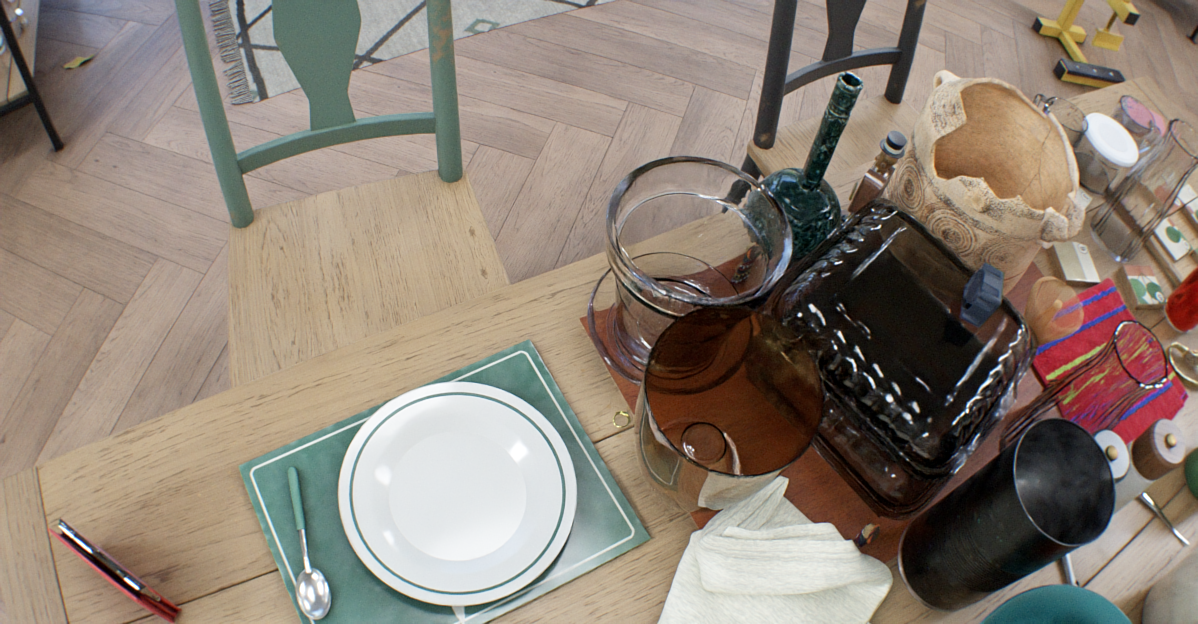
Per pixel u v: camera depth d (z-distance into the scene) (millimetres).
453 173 1233
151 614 595
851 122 1411
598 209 1833
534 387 739
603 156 1920
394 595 628
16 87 1630
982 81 773
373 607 620
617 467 712
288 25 995
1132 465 625
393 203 1216
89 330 1549
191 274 1648
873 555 684
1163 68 2564
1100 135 926
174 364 1532
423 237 1187
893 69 1409
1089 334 828
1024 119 822
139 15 2113
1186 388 816
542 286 804
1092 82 2361
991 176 908
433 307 1126
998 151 876
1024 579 679
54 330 1538
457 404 707
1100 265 903
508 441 699
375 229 1187
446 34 1055
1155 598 640
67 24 2089
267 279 1125
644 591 655
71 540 565
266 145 1108
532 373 747
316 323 1096
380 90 1981
